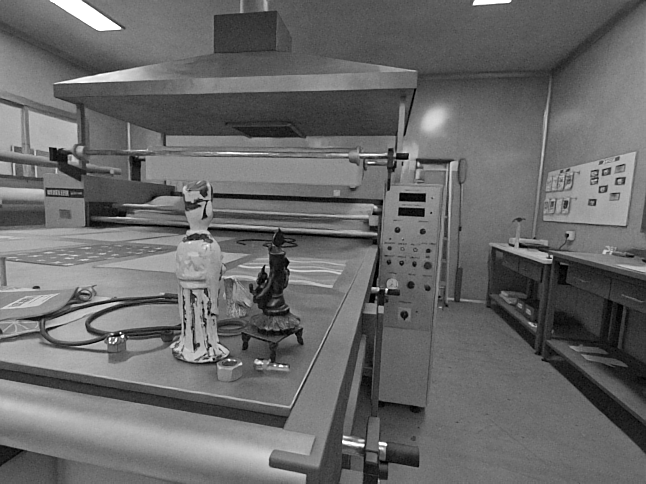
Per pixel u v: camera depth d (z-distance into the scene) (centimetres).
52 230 171.6
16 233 152.1
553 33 298.2
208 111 211.4
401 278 171.1
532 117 383.6
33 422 27.2
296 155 161.5
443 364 239.5
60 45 364.1
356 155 152.6
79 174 202.4
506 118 388.9
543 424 175.0
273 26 200.8
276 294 39.9
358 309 59.0
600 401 199.6
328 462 26.7
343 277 85.7
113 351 38.0
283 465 23.2
